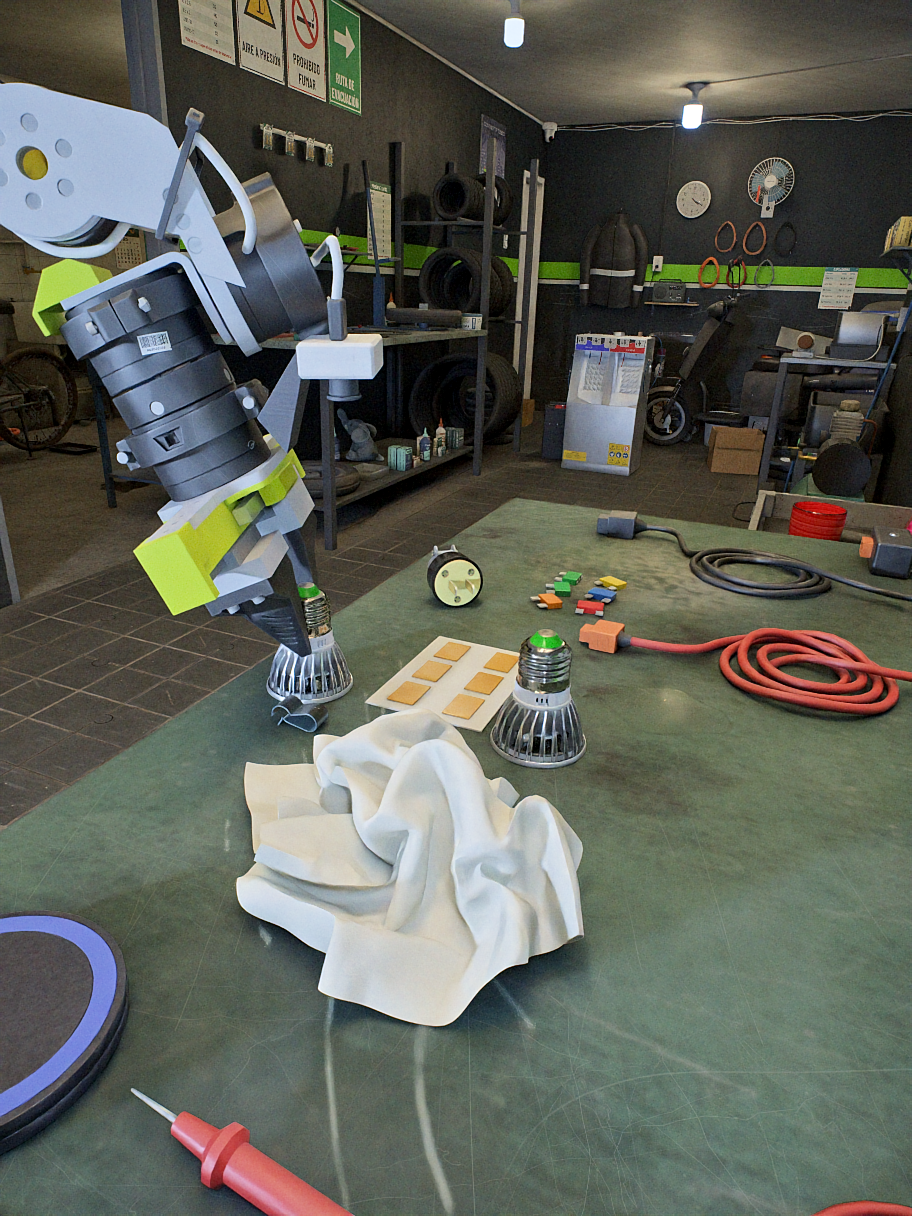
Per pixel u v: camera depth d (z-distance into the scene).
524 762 0.384
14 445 4.919
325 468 3.269
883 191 5.925
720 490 4.691
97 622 2.618
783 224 6.219
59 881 0.302
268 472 0.383
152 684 2.230
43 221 0.320
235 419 0.372
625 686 0.466
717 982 0.267
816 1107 0.226
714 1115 0.223
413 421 5.150
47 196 0.317
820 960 0.277
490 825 0.262
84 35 4.614
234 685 0.452
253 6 3.282
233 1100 0.223
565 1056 0.239
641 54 4.623
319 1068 0.233
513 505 0.850
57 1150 0.209
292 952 0.273
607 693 0.457
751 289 6.498
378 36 4.159
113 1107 0.220
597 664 0.492
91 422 6.203
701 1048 0.243
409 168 4.702
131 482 4.421
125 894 0.296
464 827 0.265
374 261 4.526
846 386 4.999
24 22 4.412
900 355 4.068
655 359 6.461
